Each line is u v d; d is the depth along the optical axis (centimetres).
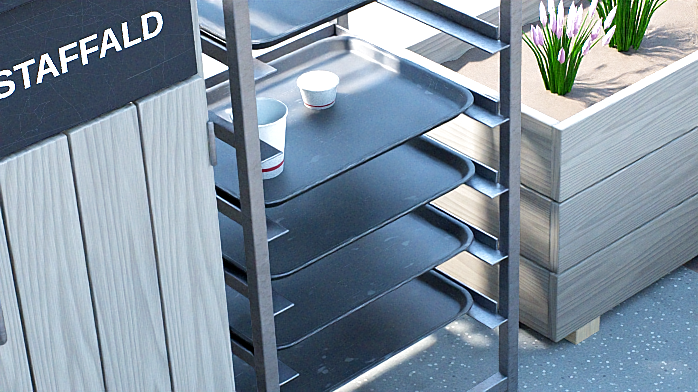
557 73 291.2
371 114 254.2
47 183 194.7
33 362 203.6
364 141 247.7
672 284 311.6
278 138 237.1
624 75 297.5
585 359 294.3
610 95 292.7
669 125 291.2
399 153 267.9
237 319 253.4
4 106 187.0
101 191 200.5
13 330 199.6
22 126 189.6
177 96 202.8
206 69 389.2
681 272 314.6
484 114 253.5
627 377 289.7
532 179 281.4
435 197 253.6
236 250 247.1
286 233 250.3
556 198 278.7
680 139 295.1
